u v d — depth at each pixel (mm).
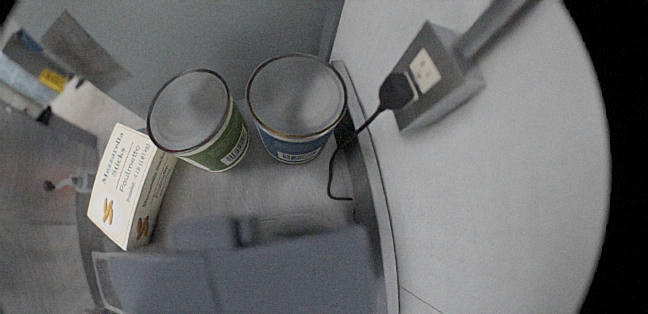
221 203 421
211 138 266
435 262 212
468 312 129
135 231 336
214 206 419
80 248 838
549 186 52
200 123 270
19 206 328
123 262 103
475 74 102
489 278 111
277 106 274
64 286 534
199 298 100
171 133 268
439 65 120
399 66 176
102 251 1069
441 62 116
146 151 346
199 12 338
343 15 332
